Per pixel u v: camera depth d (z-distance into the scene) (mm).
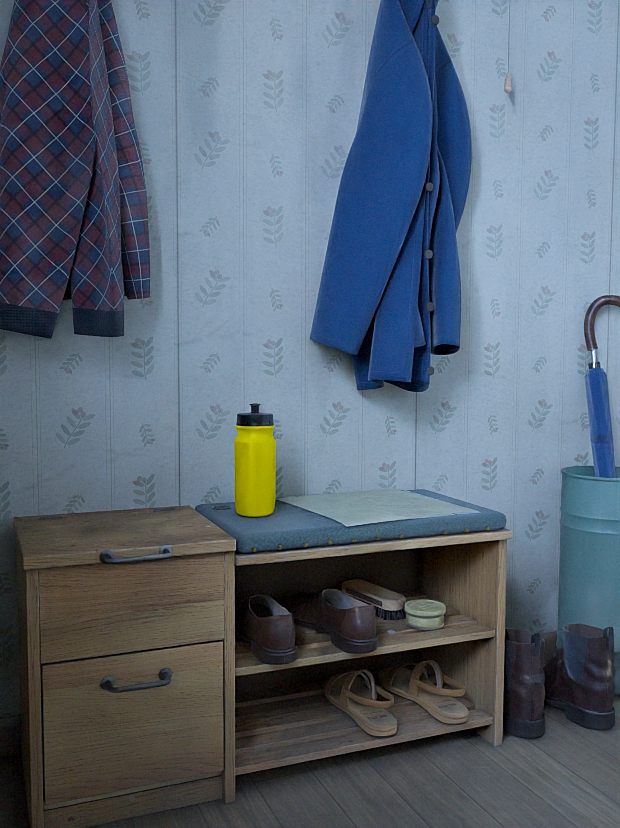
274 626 1344
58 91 1382
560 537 1859
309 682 1708
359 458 1740
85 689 1238
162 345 1562
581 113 1893
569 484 1804
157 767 1290
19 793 1369
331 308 1584
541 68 1842
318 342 1600
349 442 1728
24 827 1271
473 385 1835
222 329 1604
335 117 1662
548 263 1889
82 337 1504
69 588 1218
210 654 1310
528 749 1529
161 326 1558
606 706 1603
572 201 1902
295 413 1676
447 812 1318
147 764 1284
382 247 1545
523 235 1857
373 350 1575
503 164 1822
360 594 1636
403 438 1777
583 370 1950
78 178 1383
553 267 1895
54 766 1229
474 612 1591
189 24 1536
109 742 1258
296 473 1687
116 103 1425
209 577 1300
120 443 1545
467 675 1620
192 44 1541
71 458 1513
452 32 1749
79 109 1379
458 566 1640
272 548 1331
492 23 1785
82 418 1515
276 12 1598
